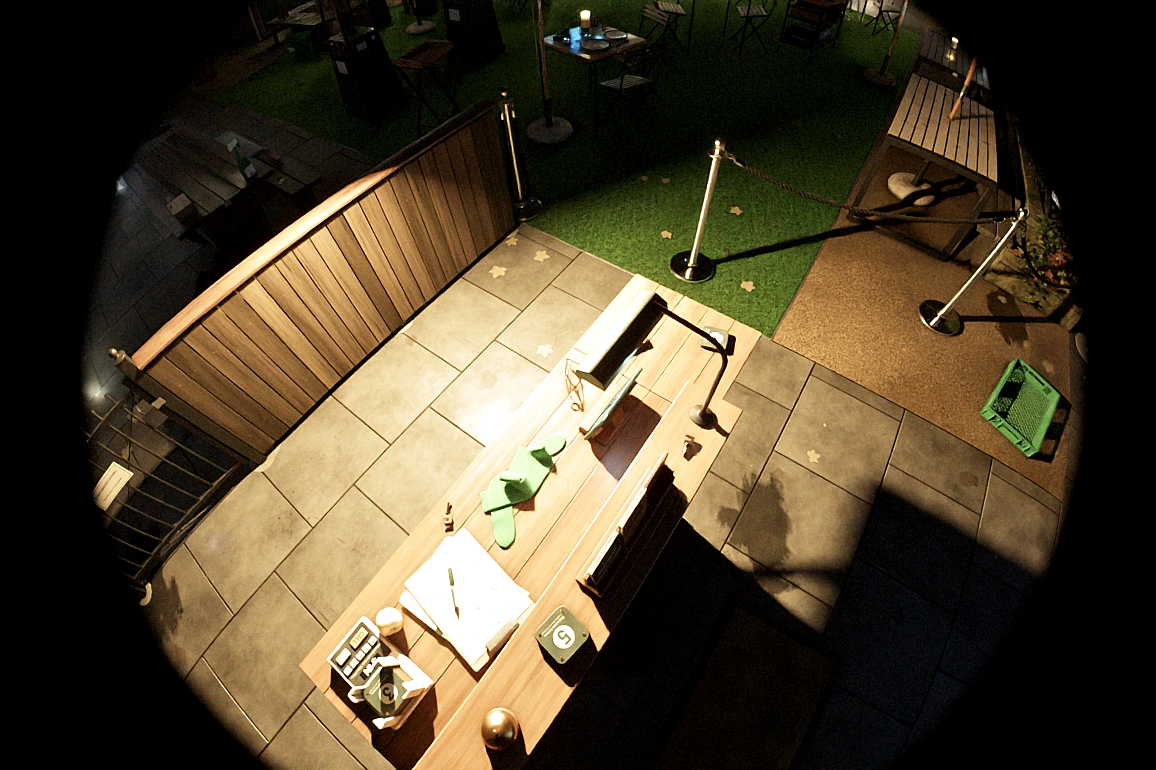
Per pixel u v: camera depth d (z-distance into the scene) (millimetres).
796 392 2578
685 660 1867
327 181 3920
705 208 2682
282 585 2058
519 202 3438
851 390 2573
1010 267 2848
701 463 1194
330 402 2629
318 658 1095
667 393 1514
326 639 1122
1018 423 2402
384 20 6353
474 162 2699
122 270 3462
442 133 2389
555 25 5879
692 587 2034
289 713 1739
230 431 2139
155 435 2525
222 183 2708
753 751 1645
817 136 4130
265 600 2015
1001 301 2930
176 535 2180
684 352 1604
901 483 2254
